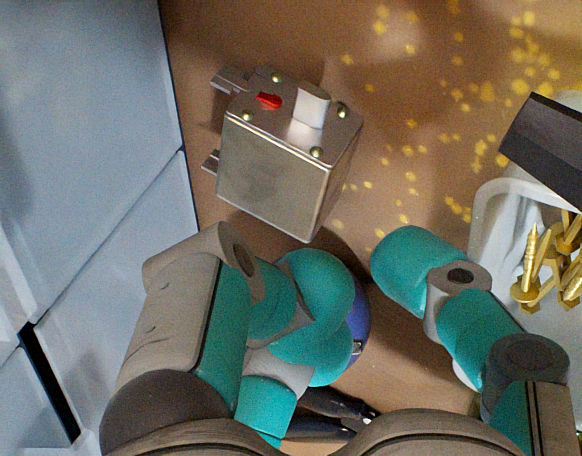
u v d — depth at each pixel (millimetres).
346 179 374
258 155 339
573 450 221
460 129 327
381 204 377
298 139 330
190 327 179
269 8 322
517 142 51
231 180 358
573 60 286
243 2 325
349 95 337
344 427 536
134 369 170
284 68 341
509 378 239
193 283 194
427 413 159
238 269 212
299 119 334
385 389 494
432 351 446
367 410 522
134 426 157
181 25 347
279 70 343
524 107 50
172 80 370
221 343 181
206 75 362
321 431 542
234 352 183
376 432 155
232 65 352
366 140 352
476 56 300
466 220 362
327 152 330
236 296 200
